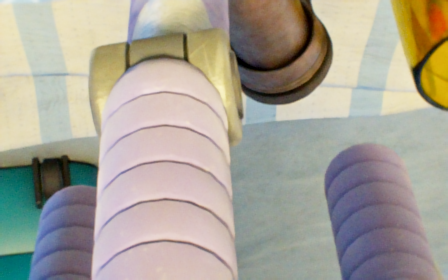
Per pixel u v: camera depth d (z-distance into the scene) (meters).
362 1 1.216
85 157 1.625
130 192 0.130
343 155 0.217
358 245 0.197
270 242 1.932
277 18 0.378
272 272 2.045
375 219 0.200
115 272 0.122
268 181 1.757
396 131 1.688
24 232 1.552
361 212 0.203
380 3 1.224
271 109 1.436
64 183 1.568
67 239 0.208
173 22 0.165
